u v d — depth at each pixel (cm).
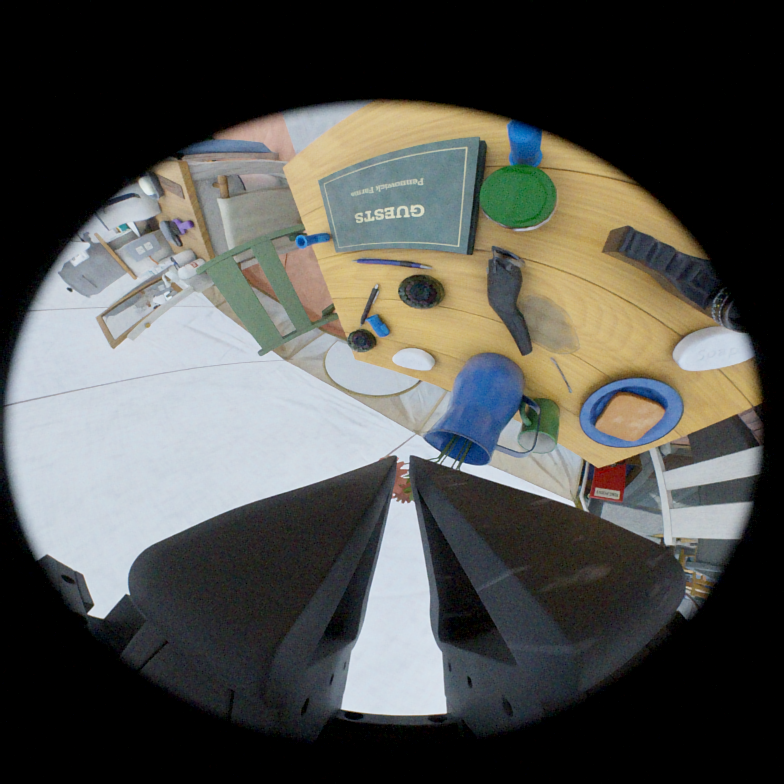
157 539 9.6
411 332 32.9
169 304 22.3
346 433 73.3
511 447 96.6
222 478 28.5
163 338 39.2
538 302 13.3
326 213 10.0
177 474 20.9
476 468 83.1
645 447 11.8
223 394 49.9
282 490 36.6
